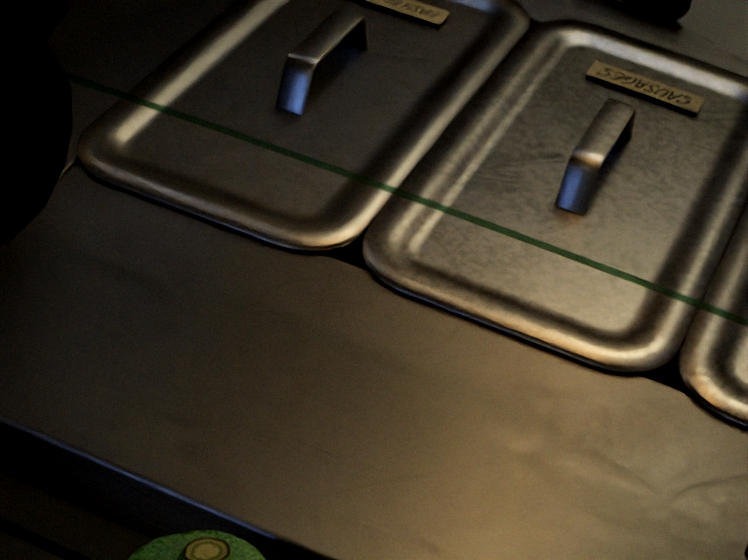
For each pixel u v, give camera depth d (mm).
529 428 650
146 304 679
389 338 681
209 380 648
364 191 750
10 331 656
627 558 604
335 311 690
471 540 601
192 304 682
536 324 692
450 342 684
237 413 636
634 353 686
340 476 618
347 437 634
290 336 674
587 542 608
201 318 676
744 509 632
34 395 630
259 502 602
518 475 630
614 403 668
